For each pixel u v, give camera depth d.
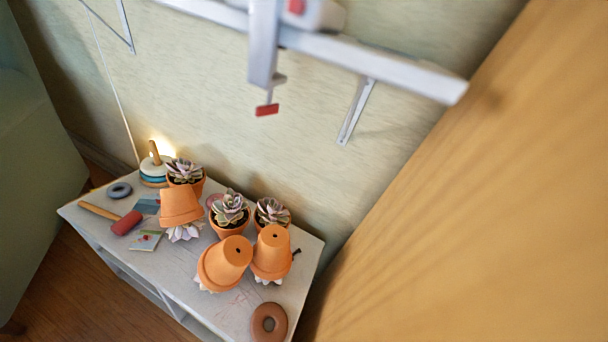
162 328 0.722
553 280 0.096
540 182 0.123
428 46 0.315
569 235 0.098
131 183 0.624
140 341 0.684
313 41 0.193
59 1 0.630
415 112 0.369
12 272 0.569
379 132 0.416
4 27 0.627
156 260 0.475
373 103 0.392
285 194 0.646
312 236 0.630
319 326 0.447
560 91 0.138
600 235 0.087
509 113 0.177
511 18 0.265
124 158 1.050
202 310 0.423
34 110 0.678
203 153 0.723
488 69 0.249
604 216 0.089
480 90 0.244
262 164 0.619
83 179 0.914
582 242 0.092
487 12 0.271
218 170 0.738
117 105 0.805
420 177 0.295
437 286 0.165
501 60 0.229
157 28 0.522
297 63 0.415
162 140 0.797
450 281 0.154
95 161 1.200
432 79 0.169
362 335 0.246
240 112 0.549
